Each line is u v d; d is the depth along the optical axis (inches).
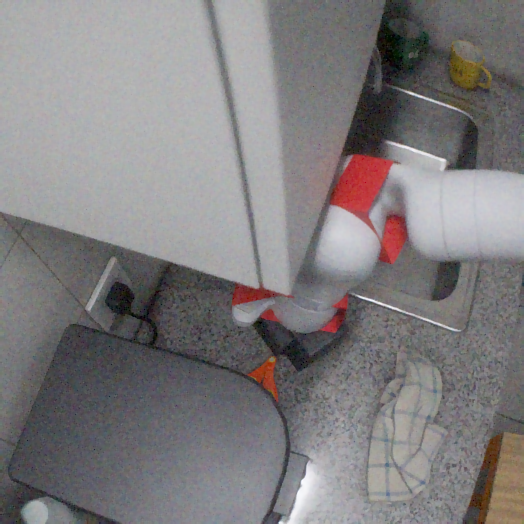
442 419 30.47
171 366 21.87
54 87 9.14
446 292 35.42
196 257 13.72
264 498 19.30
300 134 9.31
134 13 6.64
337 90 11.55
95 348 22.84
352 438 31.42
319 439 31.85
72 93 9.13
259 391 20.77
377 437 30.42
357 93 14.80
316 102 9.79
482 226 13.01
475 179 13.21
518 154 35.35
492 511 27.01
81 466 21.17
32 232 22.90
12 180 13.93
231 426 20.52
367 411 31.78
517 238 12.40
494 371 30.60
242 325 22.91
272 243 11.46
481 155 35.93
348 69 12.25
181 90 7.93
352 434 31.50
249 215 10.92
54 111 9.93
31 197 14.51
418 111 40.67
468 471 28.92
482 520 27.71
